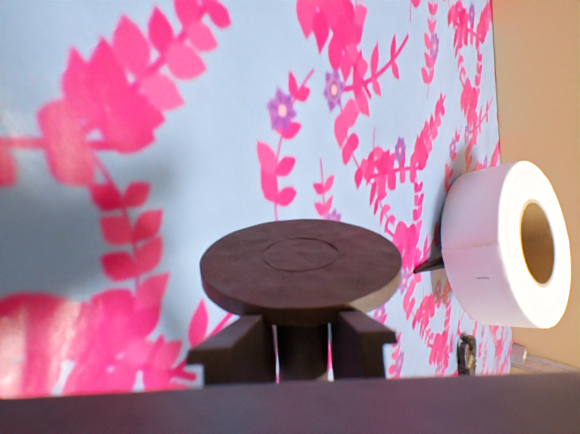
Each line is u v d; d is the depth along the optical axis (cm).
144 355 14.7
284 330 10.5
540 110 49.0
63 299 12.2
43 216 11.5
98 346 13.3
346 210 24.9
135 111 13.2
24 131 10.8
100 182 12.6
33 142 11.0
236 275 9.4
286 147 19.5
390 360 34.2
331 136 22.5
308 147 20.9
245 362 5.6
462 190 39.1
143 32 13.0
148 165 13.8
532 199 39.6
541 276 40.9
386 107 27.3
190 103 14.8
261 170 18.3
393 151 29.1
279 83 18.5
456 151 40.7
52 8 11.0
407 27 28.1
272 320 8.2
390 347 33.8
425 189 35.3
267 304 8.3
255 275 9.3
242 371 5.3
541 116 49.5
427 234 37.3
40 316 11.8
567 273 42.9
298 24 19.0
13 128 10.6
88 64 11.9
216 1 15.1
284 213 20.1
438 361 46.1
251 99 17.2
